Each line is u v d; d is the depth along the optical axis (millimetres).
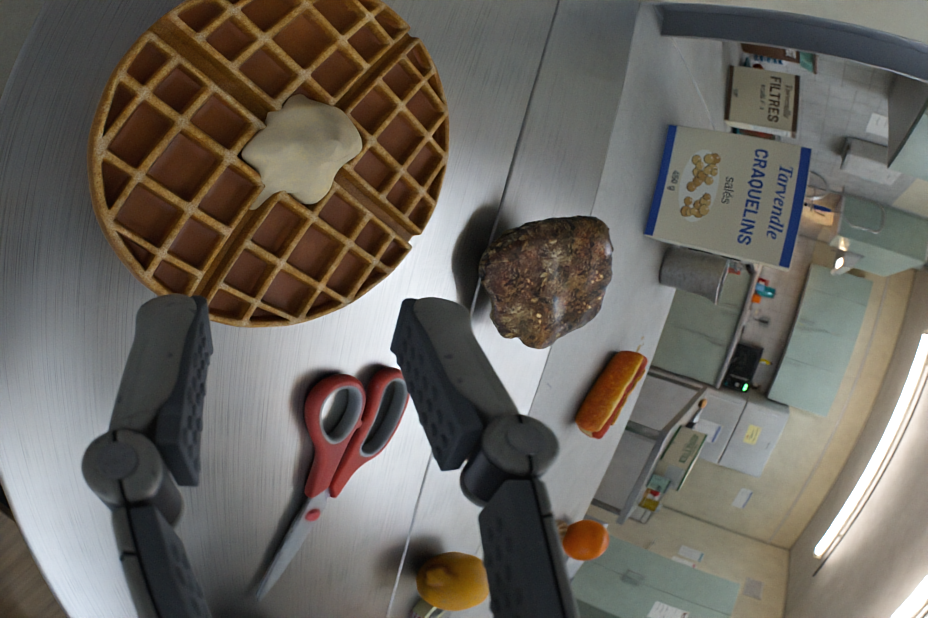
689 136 535
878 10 211
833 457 3724
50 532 123
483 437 67
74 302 127
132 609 160
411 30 203
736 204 509
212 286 161
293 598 272
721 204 520
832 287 3585
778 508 4028
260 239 175
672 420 2063
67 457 132
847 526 2655
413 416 319
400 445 318
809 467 3878
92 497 143
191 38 114
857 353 3652
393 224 233
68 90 96
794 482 3960
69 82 95
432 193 242
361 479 295
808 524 3781
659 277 719
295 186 170
